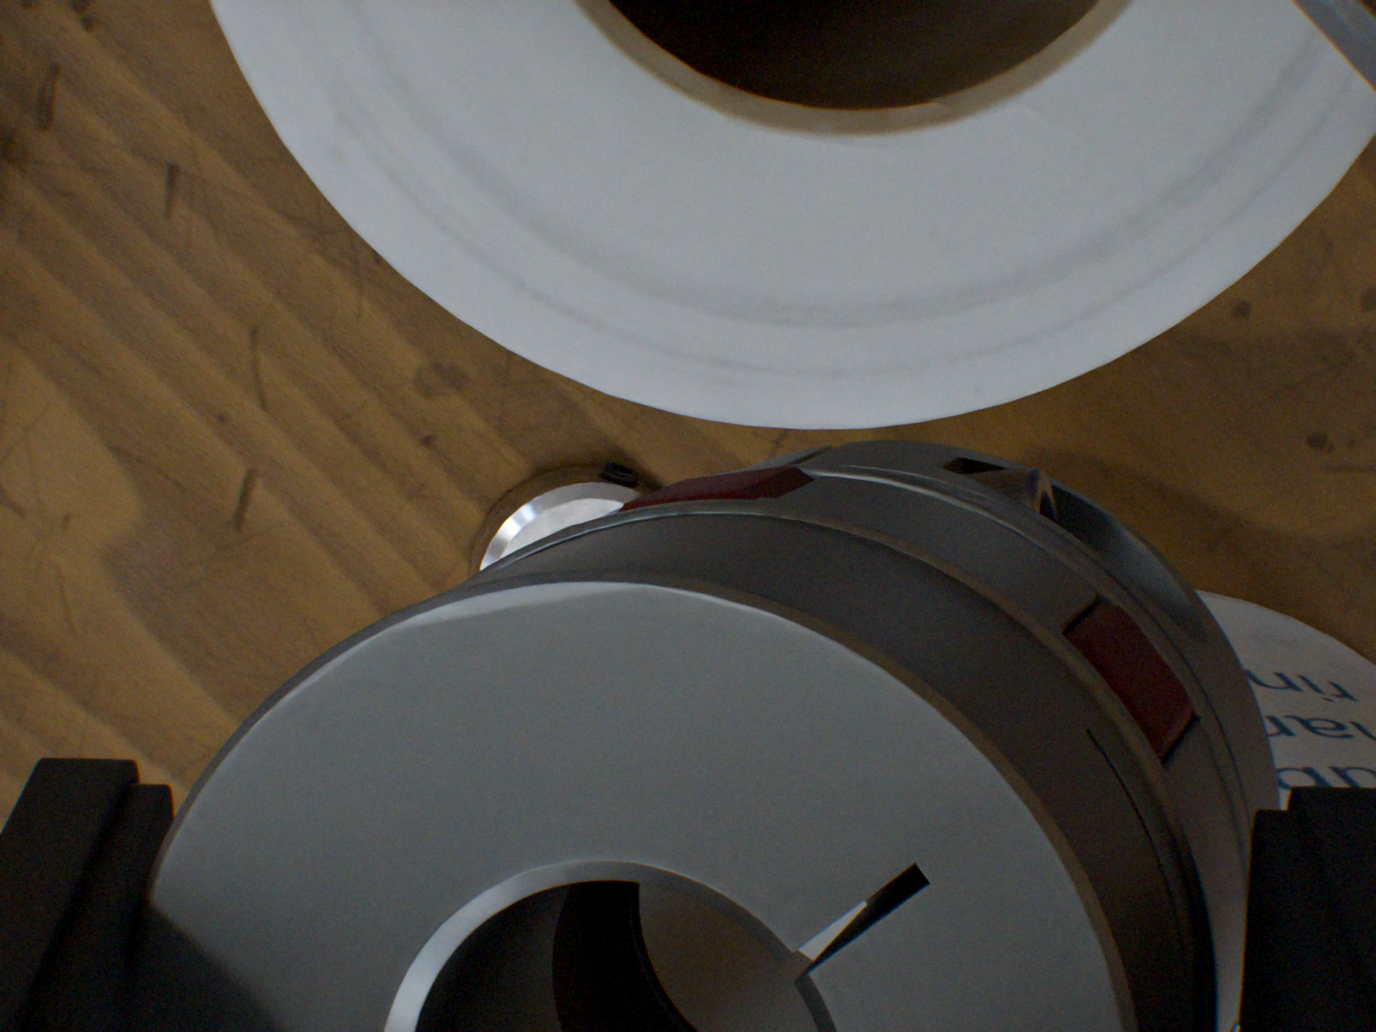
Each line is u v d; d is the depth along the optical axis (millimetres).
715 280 445
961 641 203
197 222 540
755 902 193
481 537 558
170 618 556
